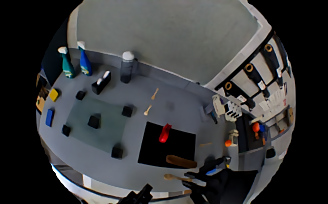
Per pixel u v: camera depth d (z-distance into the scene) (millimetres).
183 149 550
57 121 295
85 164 293
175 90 759
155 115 594
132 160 417
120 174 353
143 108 585
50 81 317
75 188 157
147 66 637
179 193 1046
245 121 896
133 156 430
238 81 620
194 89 785
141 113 565
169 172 449
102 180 292
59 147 239
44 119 216
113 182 313
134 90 620
